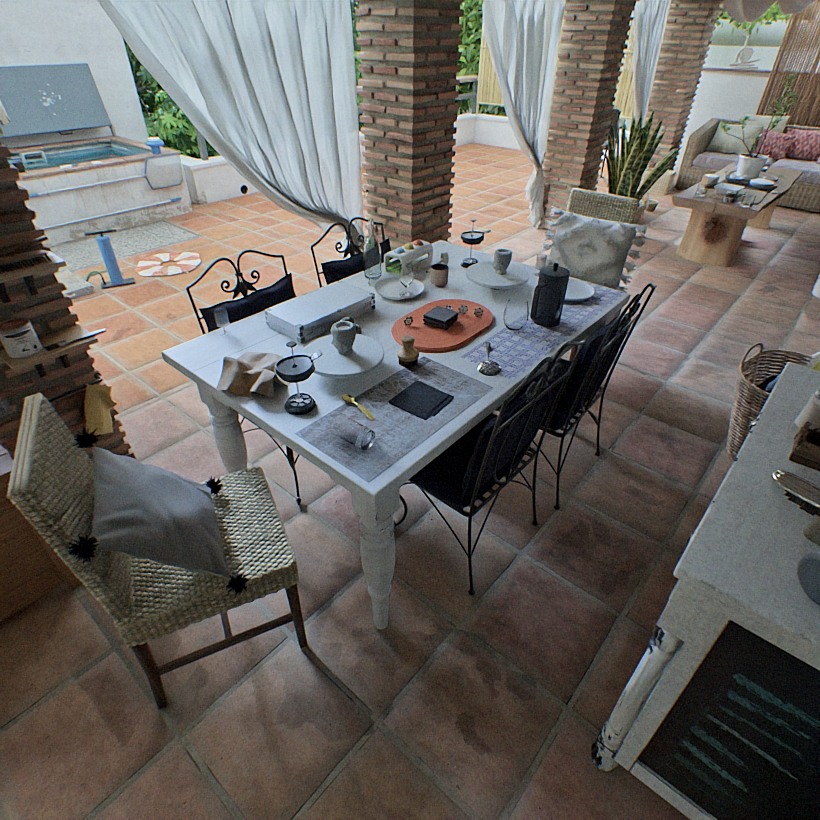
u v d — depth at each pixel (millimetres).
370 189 3457
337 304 2016
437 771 1477
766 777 1085
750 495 1132
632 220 2889
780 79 6247
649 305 3952
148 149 5580
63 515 1176
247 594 1467
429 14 2790
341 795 1430
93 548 1126
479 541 2136
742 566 983
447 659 1738
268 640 1788
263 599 1915
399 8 2768
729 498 1124
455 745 1531
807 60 6053
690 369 3218
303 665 1719
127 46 7760
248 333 1958
